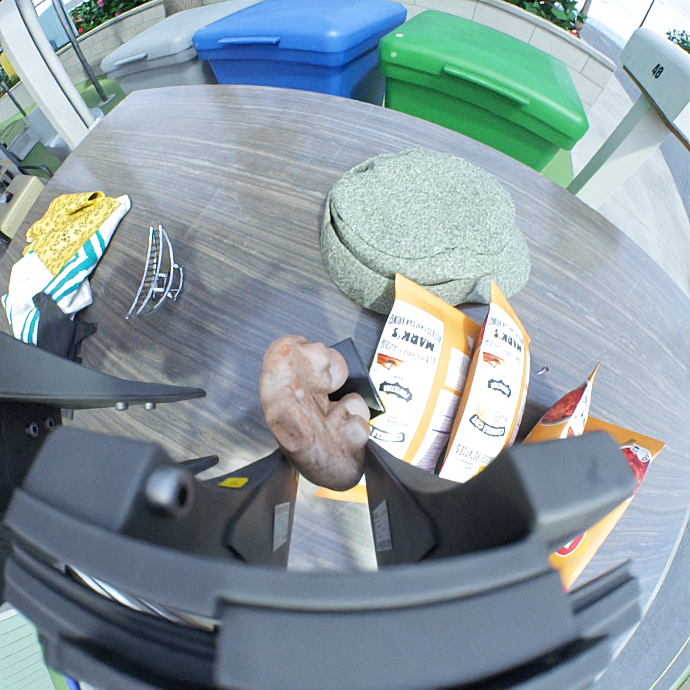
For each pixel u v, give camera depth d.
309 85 0.576
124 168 0.353
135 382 0.092
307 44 0.429
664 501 0.246
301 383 0.101
